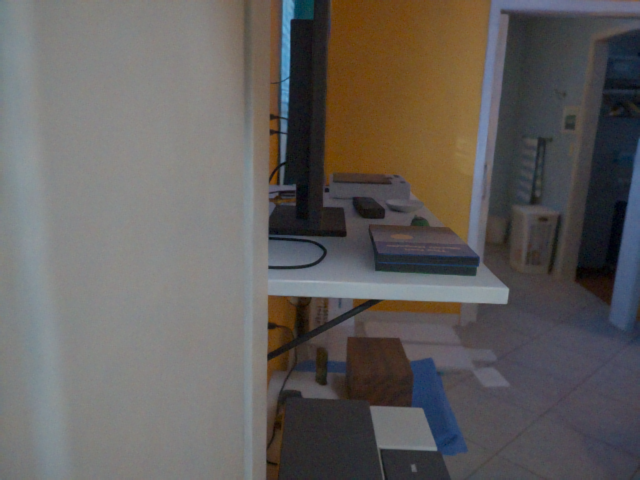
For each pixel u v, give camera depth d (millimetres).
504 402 2716
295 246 839
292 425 1098
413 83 3341
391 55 3305
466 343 3414
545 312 4016
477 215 3513
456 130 3403
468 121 3388
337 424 1111
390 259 707
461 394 2780
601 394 2829
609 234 5236
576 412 2645
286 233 912
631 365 3181
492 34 3252
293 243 858
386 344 1563
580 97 4589
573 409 2671
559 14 3287
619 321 3747
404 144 3429
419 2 3231
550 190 5140
